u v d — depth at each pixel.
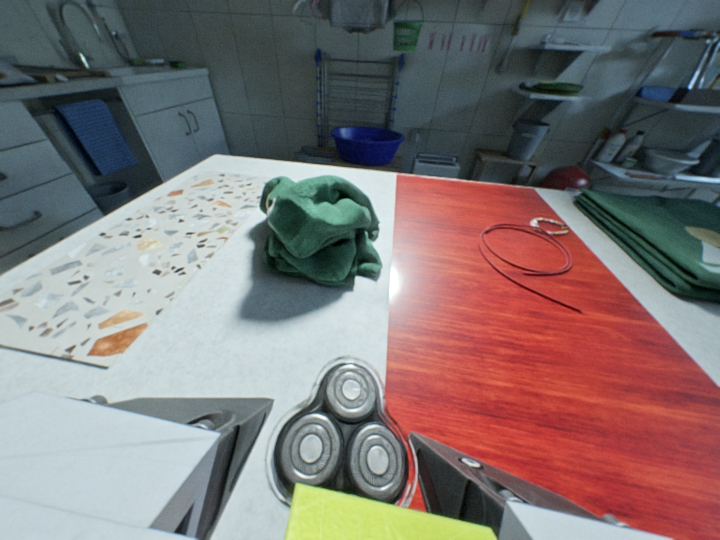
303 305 0.335
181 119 1.727
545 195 0.630
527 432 0.231
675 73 1.504
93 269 0.366
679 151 1.751
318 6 1.392
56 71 1.215
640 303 0.359
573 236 0.487
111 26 1.720
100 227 0.450
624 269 0.420
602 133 1.695
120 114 1.395
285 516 0.185
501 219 0.526
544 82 1.566
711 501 0.199
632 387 0.266
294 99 1.937
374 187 0.625
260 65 1.828
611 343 0.307
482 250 0.435
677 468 0.215
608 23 1.418
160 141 1.591
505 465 0.211
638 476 0.209
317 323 0.314
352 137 1.842
